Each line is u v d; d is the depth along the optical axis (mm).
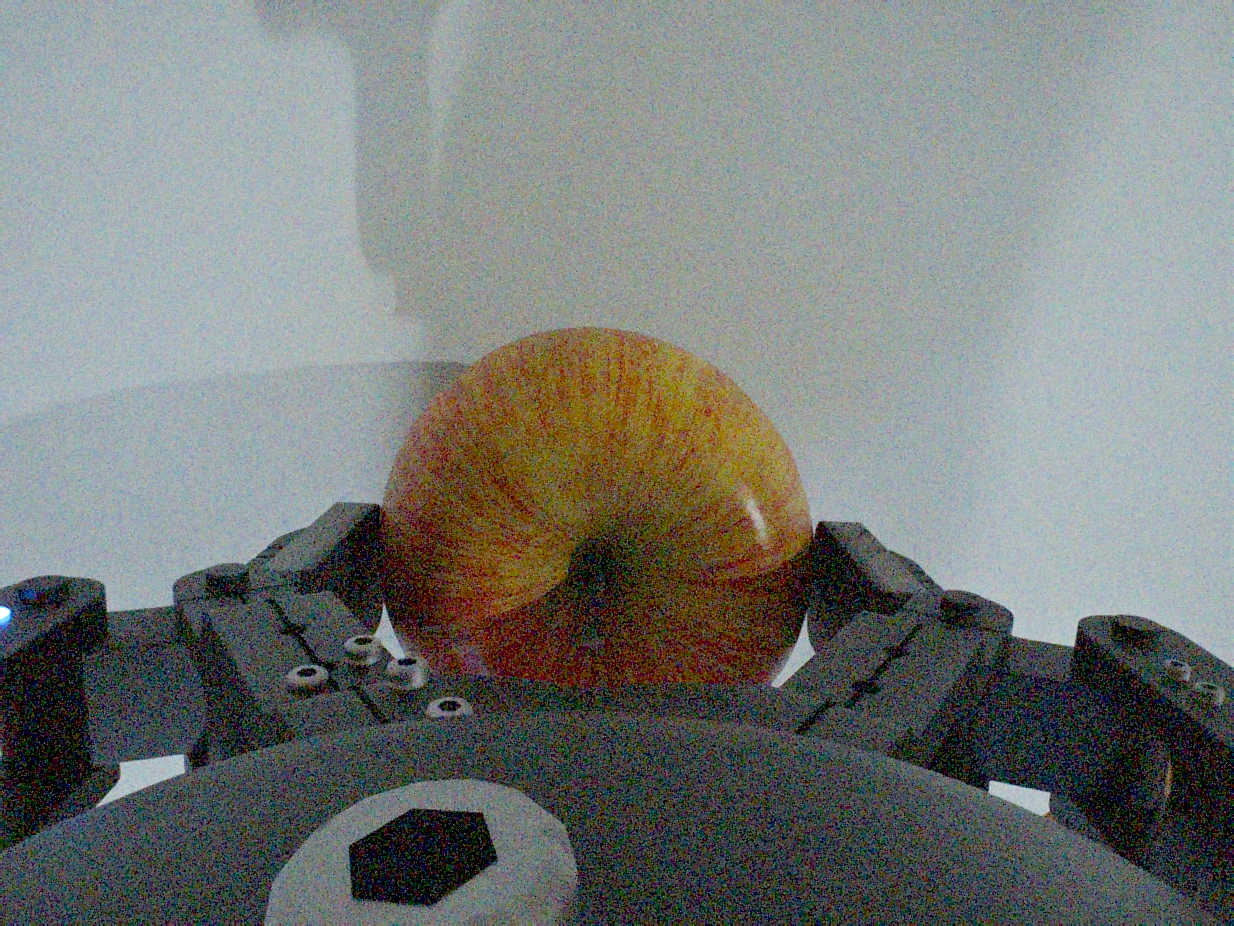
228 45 176
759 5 186
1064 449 208
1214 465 213
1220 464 213
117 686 102
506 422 127
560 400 128
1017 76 194
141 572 188
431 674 71
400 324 187
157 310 181
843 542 139
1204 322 207
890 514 205
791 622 137
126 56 174
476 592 129
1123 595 215
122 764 194
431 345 188
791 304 196
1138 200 201
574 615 139
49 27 172
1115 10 195
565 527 132
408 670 68
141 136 176
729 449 131
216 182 179
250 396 186
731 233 192
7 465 182
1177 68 198
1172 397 209
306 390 187
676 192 190
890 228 196
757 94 189
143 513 187
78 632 99
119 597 189
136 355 182
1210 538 215
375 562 150
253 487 189
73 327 180
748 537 131
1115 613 215
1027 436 206
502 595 131
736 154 190
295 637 82
